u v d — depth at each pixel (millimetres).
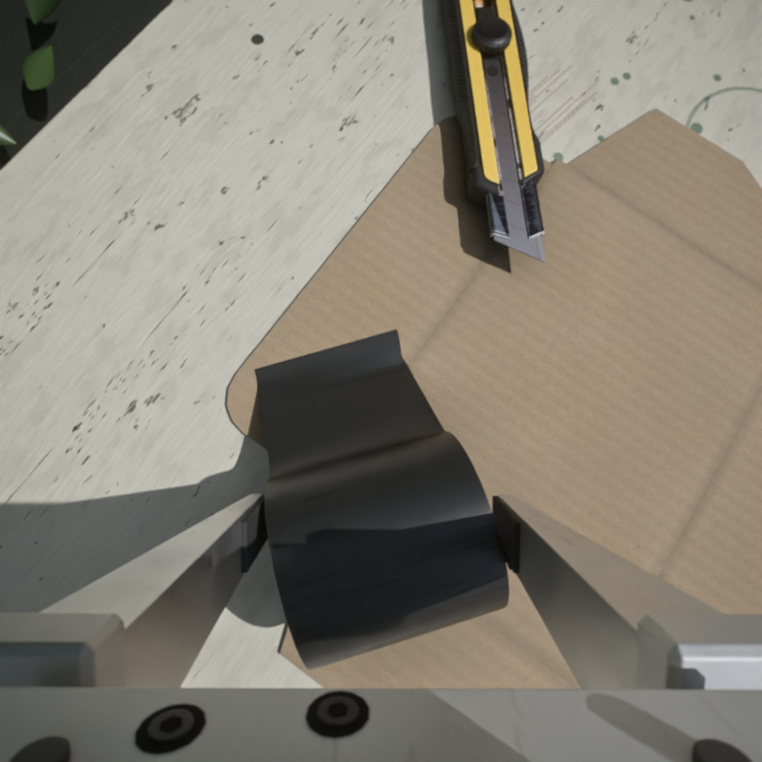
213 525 153
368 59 297
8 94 331
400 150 286
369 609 167
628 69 304
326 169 281
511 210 259
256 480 245
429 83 295
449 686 228
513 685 229
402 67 297
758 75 307
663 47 308
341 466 193
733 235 281
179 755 58
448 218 275
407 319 262
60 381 250
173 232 269
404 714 65
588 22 310
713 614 86
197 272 265
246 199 275
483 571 170
